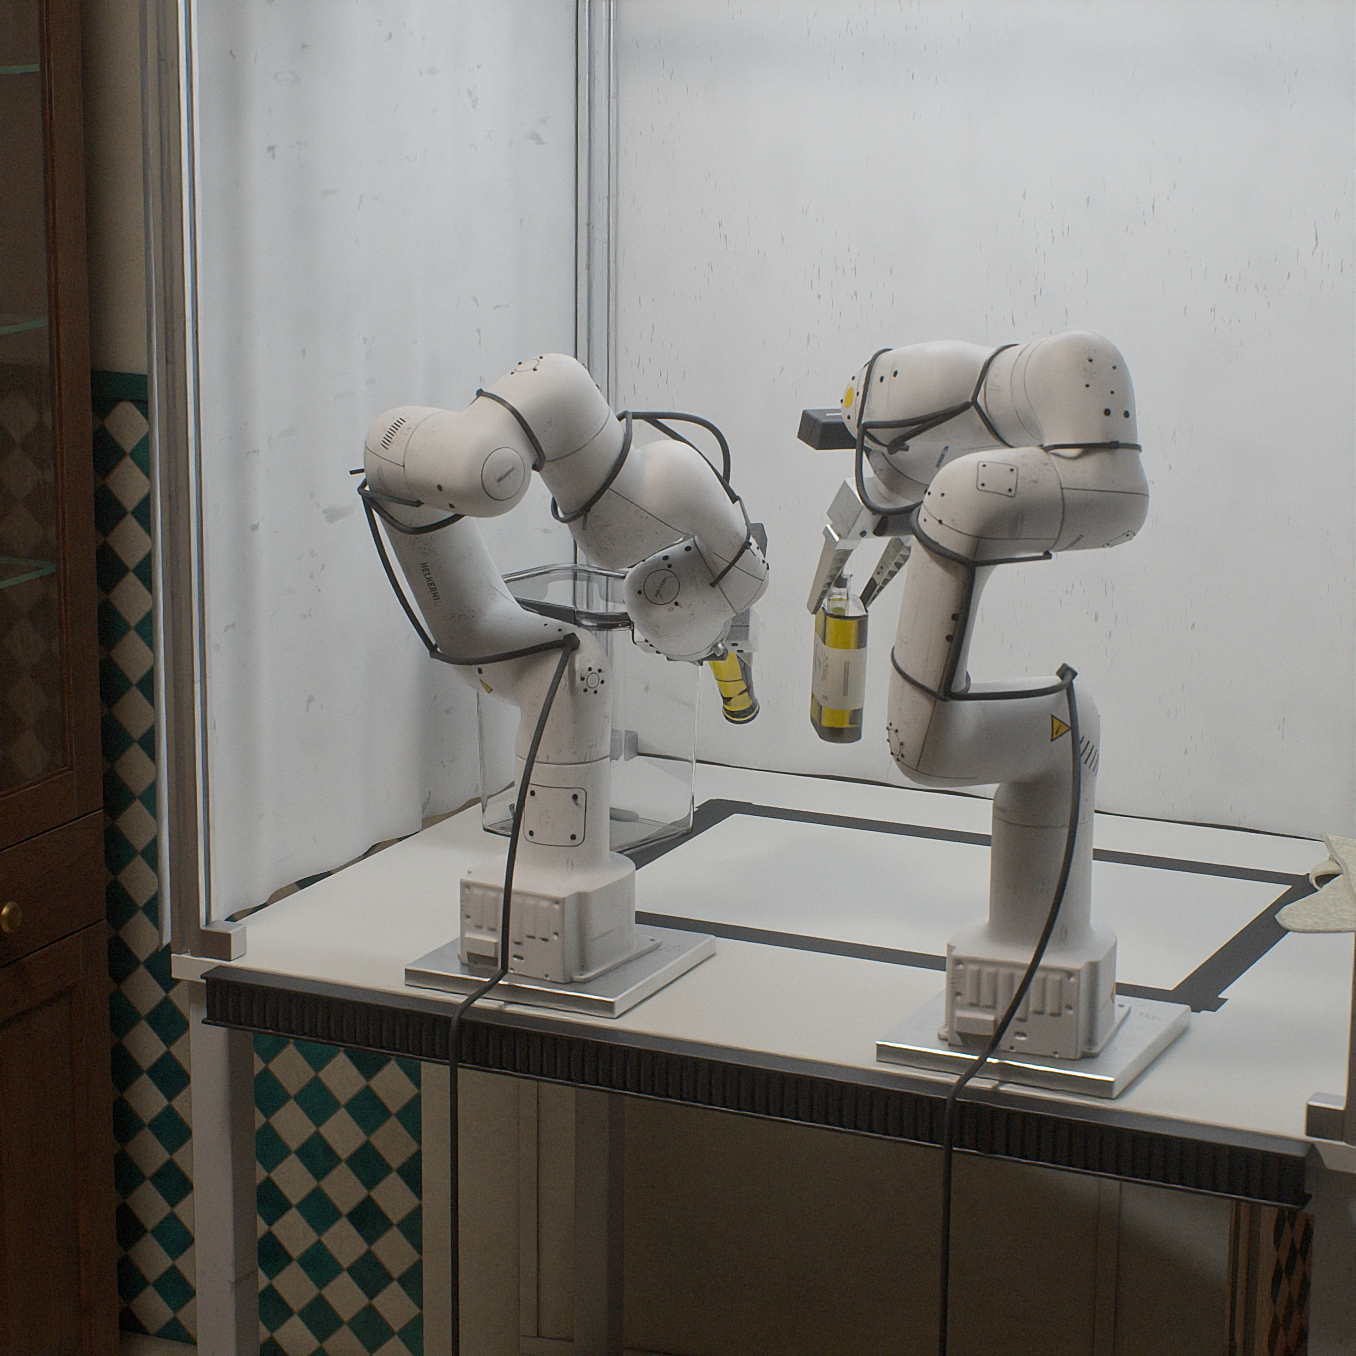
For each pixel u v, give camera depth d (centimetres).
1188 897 316.5
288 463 310.0
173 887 295.9
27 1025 381.4
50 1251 389.5
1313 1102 255.8
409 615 291.4
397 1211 418.8
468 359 338.0
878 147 341.7
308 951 298.2
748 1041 276.2
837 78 341.9
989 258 339.3
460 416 277.7
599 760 287.4
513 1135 388.1
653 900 314.0
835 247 345.8
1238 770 339.3
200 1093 300.3
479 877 288.1
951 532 254.7
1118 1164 260.3
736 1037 277.2
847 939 303.0
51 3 365.0
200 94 289.4
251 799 308.6
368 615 325.7
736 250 349.8
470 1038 282.5
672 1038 277.8
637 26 350.1
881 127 341.1
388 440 281.6
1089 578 342.0
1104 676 342.8
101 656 420.2
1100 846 333.0
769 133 345.6
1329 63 321.1
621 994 282.1
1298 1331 437.0
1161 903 314.6
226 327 297.3
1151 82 328.3
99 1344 400.7
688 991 288.5
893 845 332.6
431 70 324.8
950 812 344.6
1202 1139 256.6
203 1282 304.4
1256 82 324.7
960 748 263.0
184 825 294.9
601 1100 370.5
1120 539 260.0
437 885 318.1
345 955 297.2
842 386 348.7
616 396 359.0
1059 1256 372.6
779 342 349.8
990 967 268.0
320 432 313.2
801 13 341.7
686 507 285.1
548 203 348.9
